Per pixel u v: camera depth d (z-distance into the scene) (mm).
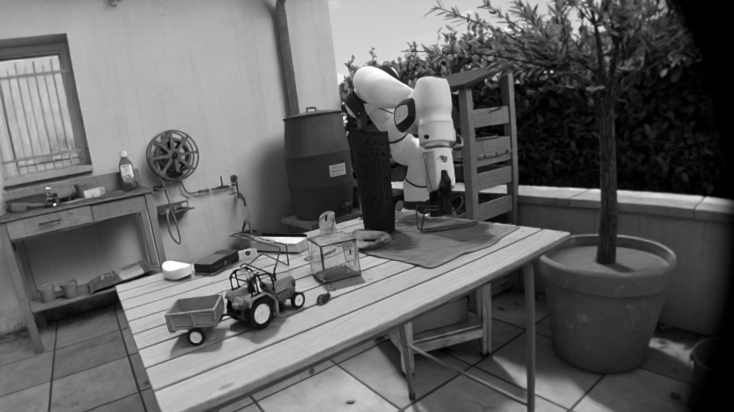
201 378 505
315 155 2912
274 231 3552
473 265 740
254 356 541
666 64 1635
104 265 2903
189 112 3067
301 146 2945
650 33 1002
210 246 3281
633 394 1200
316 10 3485
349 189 3083
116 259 2939
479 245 841
